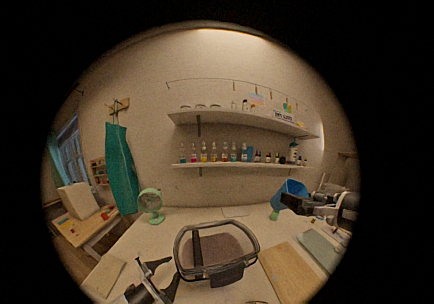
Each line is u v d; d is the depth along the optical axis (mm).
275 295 94
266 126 386
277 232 319
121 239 297
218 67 295
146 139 476
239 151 503
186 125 452
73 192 315
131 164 527
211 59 270
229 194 613
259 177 562
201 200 633
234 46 207
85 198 418
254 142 477
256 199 631
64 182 520
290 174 545
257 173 552
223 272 82
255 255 106
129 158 510
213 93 373
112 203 686
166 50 225
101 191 635
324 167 493
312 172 526
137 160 525
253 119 335
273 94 335
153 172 558
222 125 449
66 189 260
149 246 299
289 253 195
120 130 398
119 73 255
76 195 338
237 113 302
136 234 351
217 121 410
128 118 411
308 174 536
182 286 163
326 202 70
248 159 434
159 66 281
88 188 455
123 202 459
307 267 115
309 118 348
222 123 436
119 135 402
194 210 601
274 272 156
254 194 614
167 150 506
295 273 121
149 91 353
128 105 368
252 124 399
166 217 519
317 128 364
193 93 375
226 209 581
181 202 642
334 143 370
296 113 358
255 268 194
